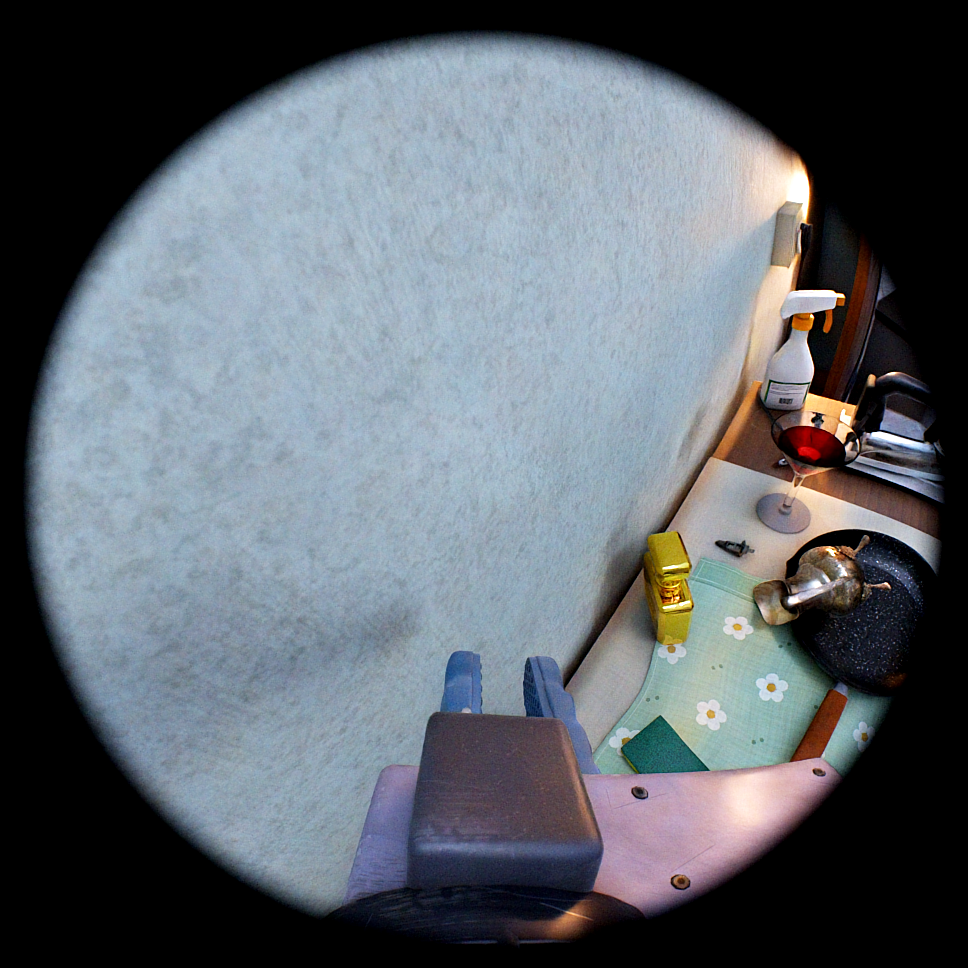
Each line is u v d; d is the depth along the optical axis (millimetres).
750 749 384
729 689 430
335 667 190
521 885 55
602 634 519
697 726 415
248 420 122
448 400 185
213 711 146
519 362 214
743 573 517
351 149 113
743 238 460
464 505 222
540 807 63
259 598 147
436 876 55
